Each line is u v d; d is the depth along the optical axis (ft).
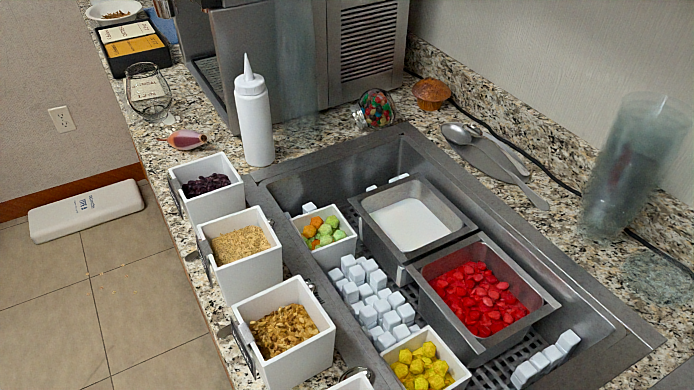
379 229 2.711
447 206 2.854
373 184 3.329
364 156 3.115
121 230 6.677
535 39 2.812
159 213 6.930
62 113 6.299
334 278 2.684
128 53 3.732
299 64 3.062
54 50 5.843
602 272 2.358
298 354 1.765
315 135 3.214
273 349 1.867
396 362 2.290
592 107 2.630
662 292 2.270
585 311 2.249
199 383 5.040
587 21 2.488
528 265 2.496
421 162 3.079
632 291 2.274
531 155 3.046
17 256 6.321
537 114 2.931
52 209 6.665
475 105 3.353
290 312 1.991
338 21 3.019
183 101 3.529
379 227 2.723
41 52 5.786
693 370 1.874
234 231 2.260
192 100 3.540
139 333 5.477
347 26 3.073
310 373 1.923
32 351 5.306
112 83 3.725
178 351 5.312
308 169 2.937
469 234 2.874
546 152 2.929
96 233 6.633
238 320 1.823
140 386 5.013
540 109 2.952
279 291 1.957
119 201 6.780
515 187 2.828
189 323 5.577
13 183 6.543
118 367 5.169
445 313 2.300
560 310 2.397
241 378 1.947
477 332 2.335
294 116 3.287
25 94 5.970
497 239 2.652
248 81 2.627
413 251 2.590
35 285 5.973
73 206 6.708
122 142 6.974
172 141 3.025
